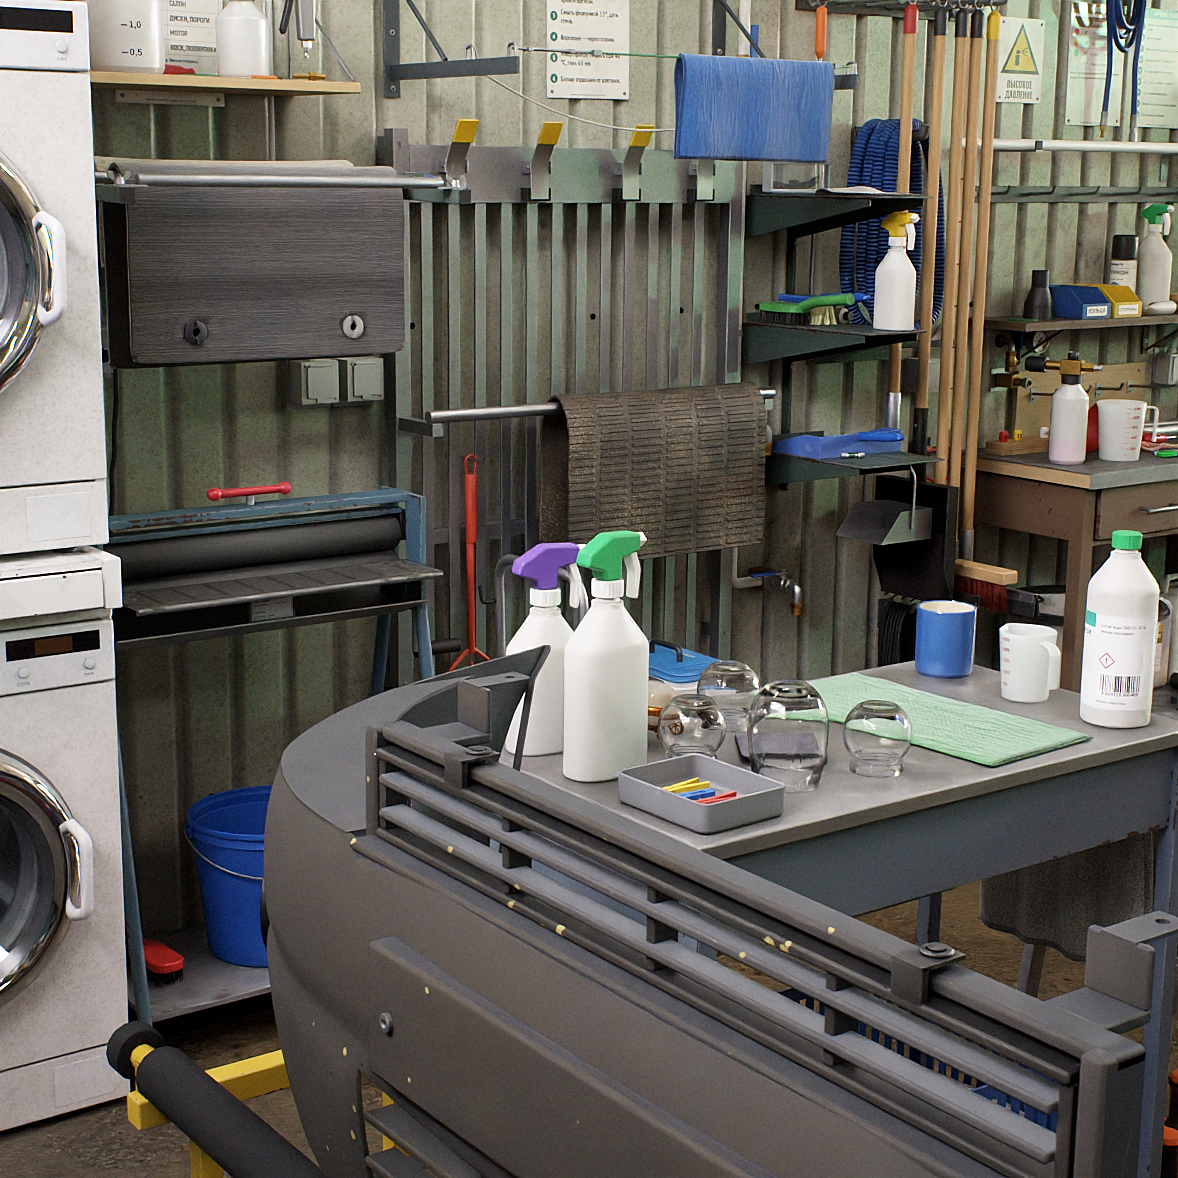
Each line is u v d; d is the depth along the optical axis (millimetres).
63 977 3155
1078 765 2341
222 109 3635
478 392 3981
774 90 3827
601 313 4129
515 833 1325
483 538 4051
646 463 4048
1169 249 5298
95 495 3047
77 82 2917
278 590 3351
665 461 4077
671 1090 1141
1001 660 5184
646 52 4168
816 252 4562
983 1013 993
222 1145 1725
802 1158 1058
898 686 2616
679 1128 1124
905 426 4821
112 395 3608
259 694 3885
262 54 3459
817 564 4726
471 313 4023
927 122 4700
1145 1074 2569
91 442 3026
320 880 1505
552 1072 1214
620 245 4222
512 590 4205
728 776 2169
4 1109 3137
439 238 3951
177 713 3799
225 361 3449
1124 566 2429
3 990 3047
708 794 2136
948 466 4939
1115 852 2632
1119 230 5162
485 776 1354
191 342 3286
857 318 4564
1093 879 2673
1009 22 4784
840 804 2145
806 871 2118
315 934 1509
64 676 3062
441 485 4054
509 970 1280
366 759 1470
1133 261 5050
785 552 4657
